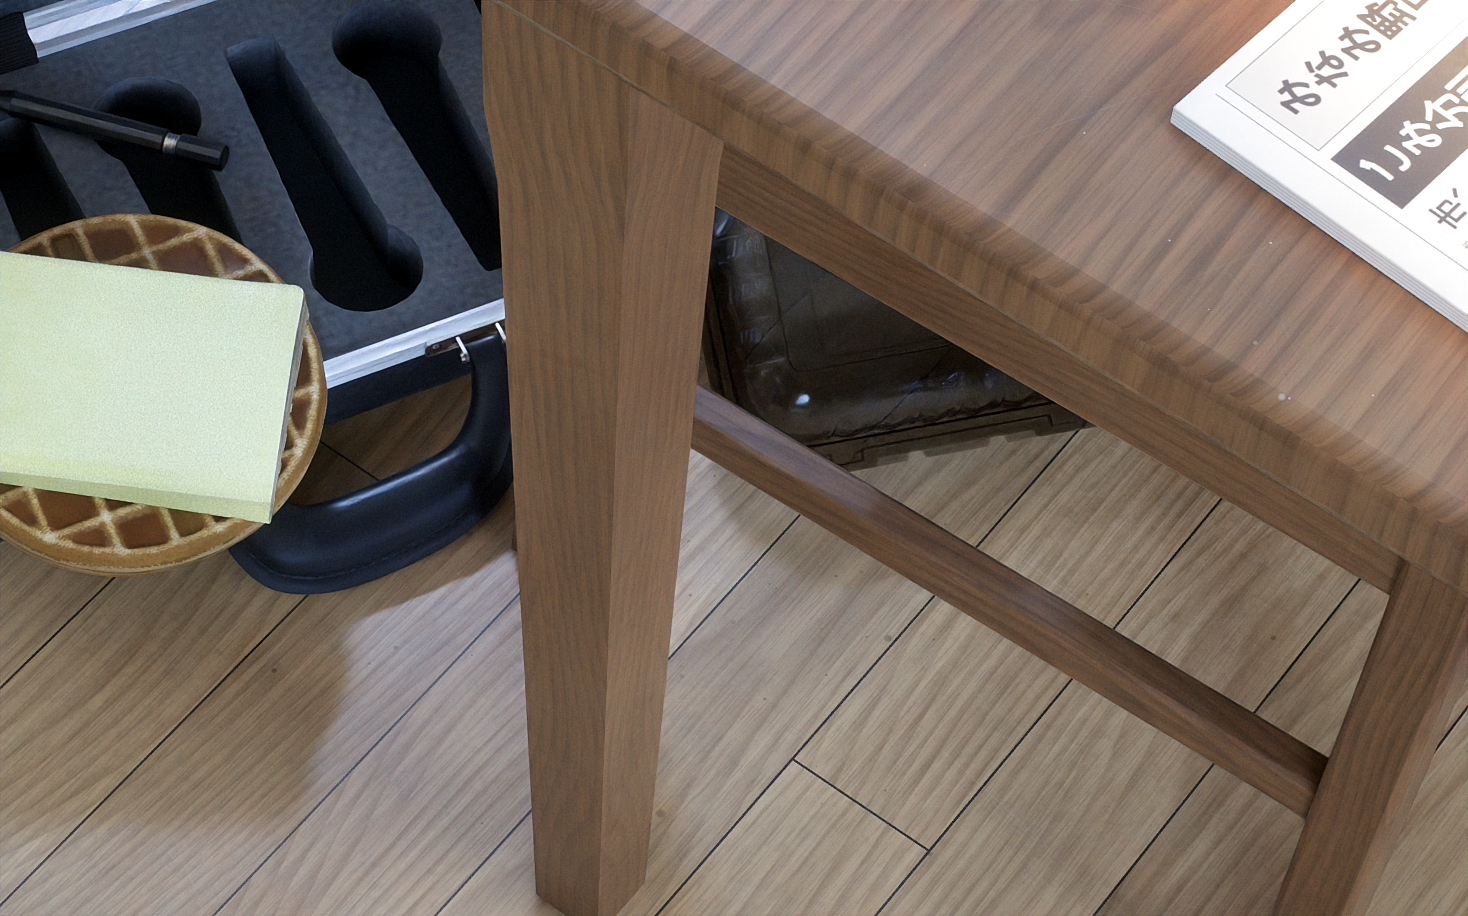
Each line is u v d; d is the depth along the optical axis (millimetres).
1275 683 1681
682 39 974
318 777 1633
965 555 1482
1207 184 952
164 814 1619
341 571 1680
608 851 1528
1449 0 982
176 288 1636
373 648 1671
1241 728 1442
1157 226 944
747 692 1666
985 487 1735
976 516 1725
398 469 1726
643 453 1277
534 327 1225
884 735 1657
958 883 1616
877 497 1496
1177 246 941
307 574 1674
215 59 1793
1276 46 971
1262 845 1633
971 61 972
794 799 1636
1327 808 1417
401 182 1756
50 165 1770
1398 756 1361
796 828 1628
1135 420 1319
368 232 1783
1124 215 946
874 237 1337
